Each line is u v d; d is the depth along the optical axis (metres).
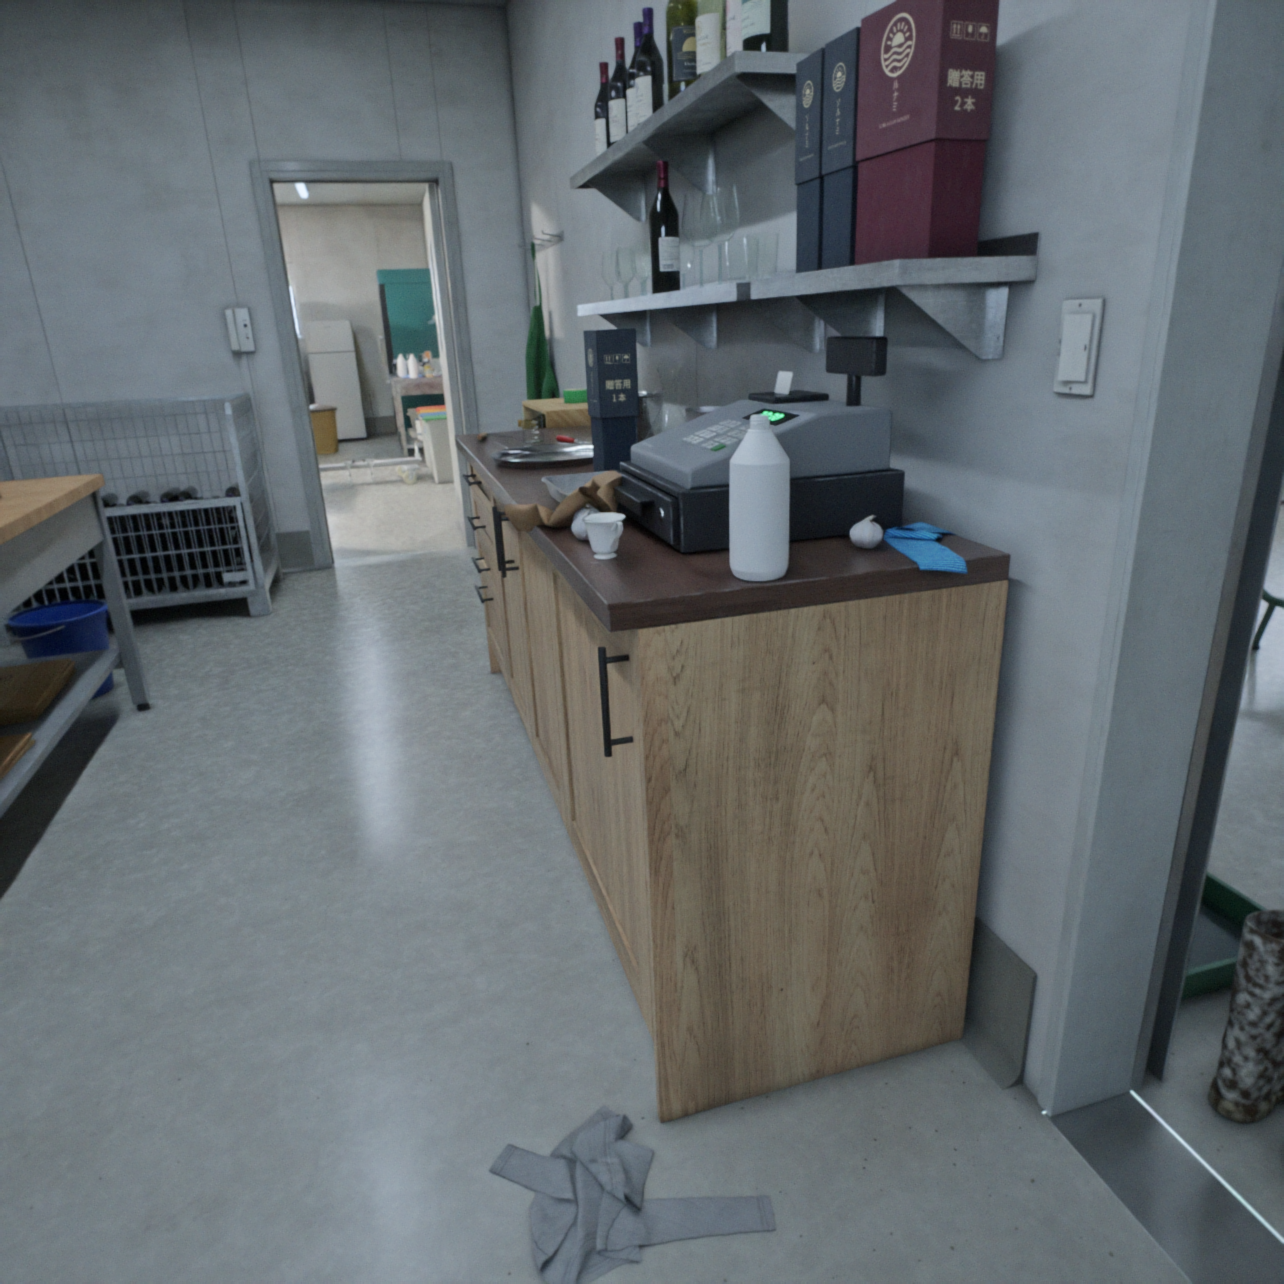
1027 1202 1.366
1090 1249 1.294
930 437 1.584
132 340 4.667
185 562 4.279
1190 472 1.161
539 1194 1.410
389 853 2.359
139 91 4.351
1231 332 1.111
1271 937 1.360
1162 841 1.370
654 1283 1.274
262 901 2.180
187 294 4.671
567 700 1.920
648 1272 1.289
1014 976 1.544
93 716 3.319
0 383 4.563
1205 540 1.205
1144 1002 1.481
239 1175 1.467
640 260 3.051
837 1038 1.584
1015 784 1.484
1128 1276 1.256
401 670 3.639
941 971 1.605
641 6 2.709
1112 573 1.217
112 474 4.735
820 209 1.544
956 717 1.432
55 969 1.973
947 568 1.321
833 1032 1.576
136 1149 1.522
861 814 1.439
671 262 2.269
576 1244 1.326
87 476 3.070
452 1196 1.415
